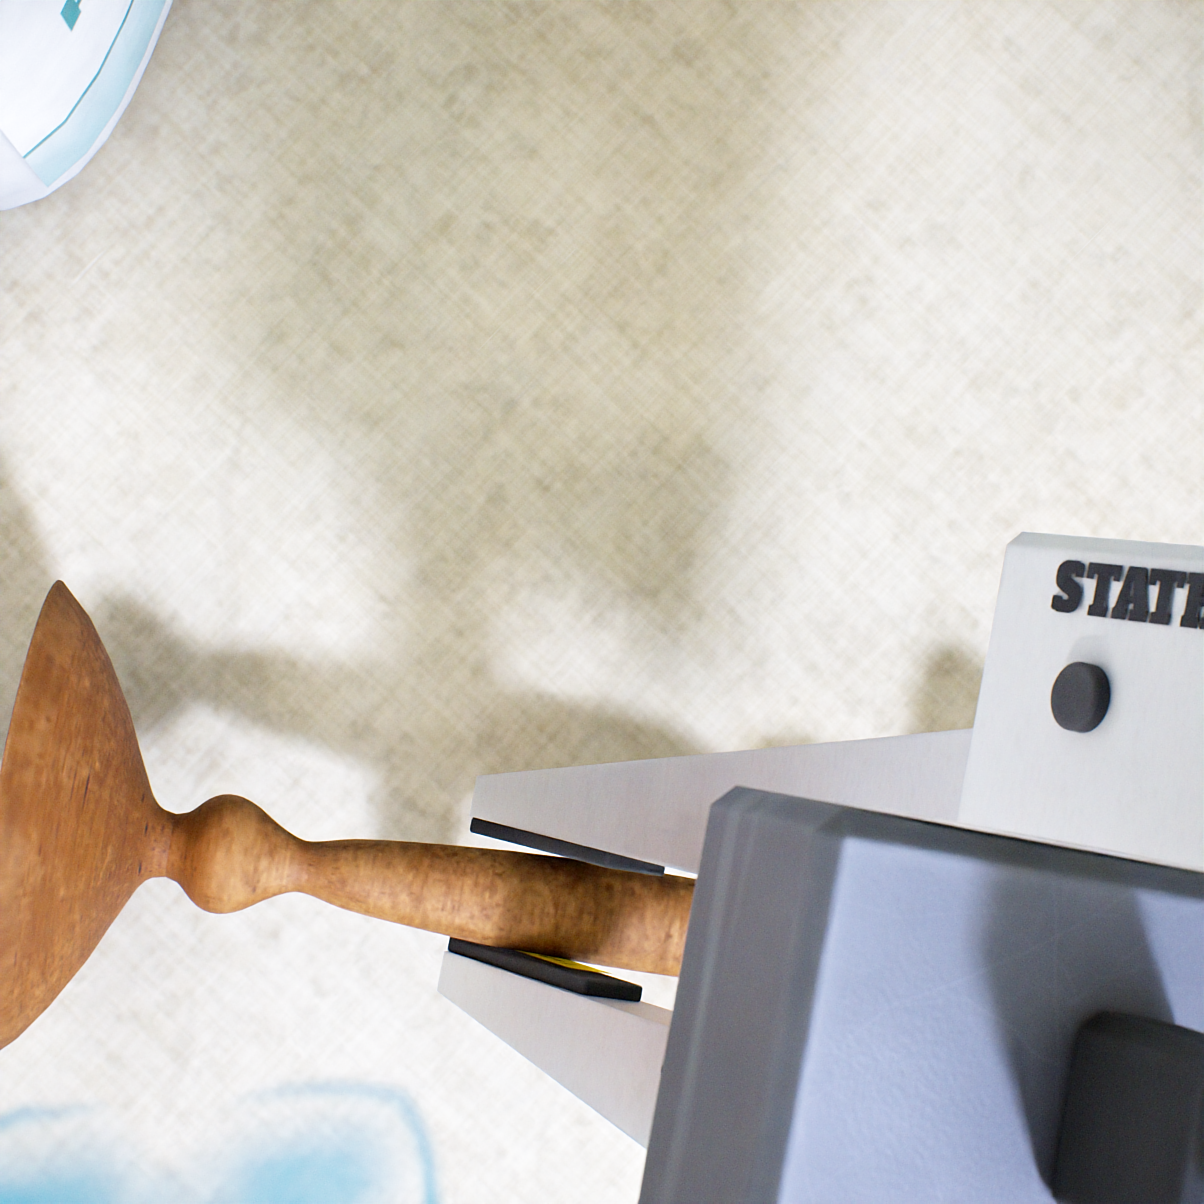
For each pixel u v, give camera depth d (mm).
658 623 420
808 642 420
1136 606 268
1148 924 185
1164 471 423
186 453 422
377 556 421
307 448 422
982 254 425
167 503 421
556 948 388
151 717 419
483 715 419
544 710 419
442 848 389
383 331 423
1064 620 276
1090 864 185
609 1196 414
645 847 363
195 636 420
